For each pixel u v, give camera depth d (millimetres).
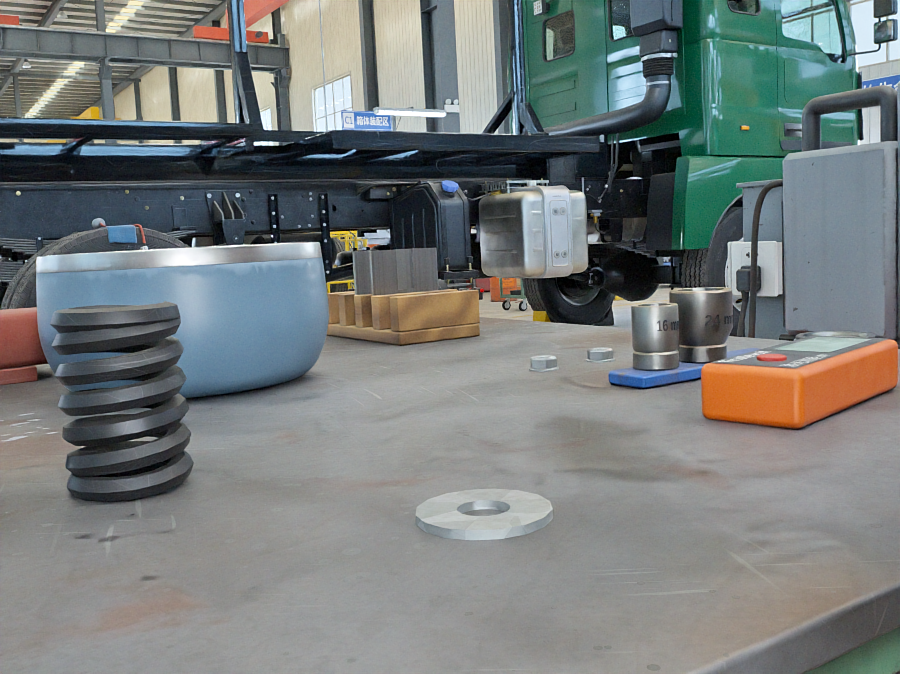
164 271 503
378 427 426
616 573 228
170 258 503
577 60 7316
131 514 302
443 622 204
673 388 490
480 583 226
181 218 5032
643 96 6741
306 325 559
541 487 310
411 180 5850
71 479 324
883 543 239
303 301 555
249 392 551
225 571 243
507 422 422
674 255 7143
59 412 513
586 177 6605
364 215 5664
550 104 7658
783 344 451
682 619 199
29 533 286
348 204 5599
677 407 437
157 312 320
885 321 949
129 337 312
